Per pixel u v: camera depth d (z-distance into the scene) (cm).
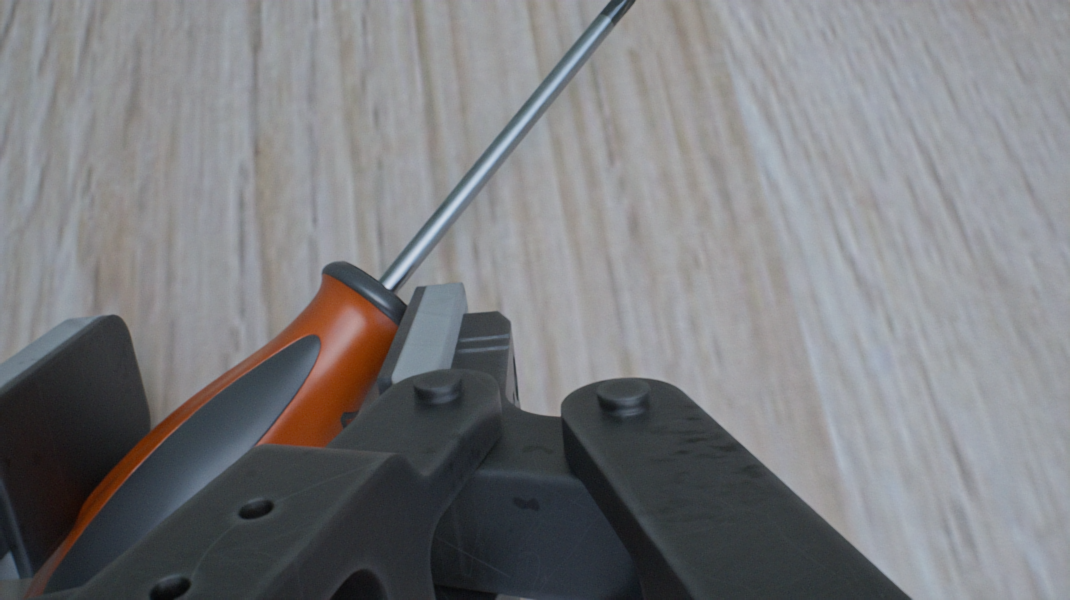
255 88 16.9
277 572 5.4
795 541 6.0
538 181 15.5
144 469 11.4
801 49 16.1
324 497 6.2
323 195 15.8
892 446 13.2
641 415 8.1
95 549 11.0
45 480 11.0
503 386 10.2
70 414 11.7
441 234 13.7
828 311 14.1
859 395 13.6
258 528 5.9
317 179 15.9
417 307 12.0
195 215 15.9
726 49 16.2
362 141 16.2
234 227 15.7
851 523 12.8
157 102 17.0
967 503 12.8
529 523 8.4
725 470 7.0
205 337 14.9
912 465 13.1
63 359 11.7
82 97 17.2
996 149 15.0
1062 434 13.0
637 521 6.5
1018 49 15.7
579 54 14.6
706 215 15.0
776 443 13.4
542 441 8.8
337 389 12.4
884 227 14.6
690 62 16.2
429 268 15.1
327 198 15.8
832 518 12.9
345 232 15.5
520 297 14.7
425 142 16.0
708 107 15.8
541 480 8.2
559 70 14.5
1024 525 12.6
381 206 15.6
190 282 15.4
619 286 14.6
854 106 15.5
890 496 12.9
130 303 15.3
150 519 11.0
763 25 16.4
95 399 12.4
